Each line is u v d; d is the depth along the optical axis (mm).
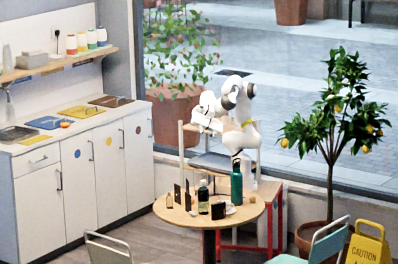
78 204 6982
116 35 7624
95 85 7720
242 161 6302
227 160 7109
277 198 6785
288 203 7024
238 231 7319
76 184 6932
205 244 5869
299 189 6905
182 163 7053
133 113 7315
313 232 6476
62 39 7346
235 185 5742
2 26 6851
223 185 6483
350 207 6715
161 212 5722
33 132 6764
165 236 7263
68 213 6913
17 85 7053
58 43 7319
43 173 6648
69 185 6875
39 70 6886
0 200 6567
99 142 7059
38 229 6695
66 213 6896
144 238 7238
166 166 7644
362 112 5917
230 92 5898
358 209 6681
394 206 6509
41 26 7152
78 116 7100
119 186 7318
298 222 7012
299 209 6978
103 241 7204
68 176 6853
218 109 5866
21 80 7076
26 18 7021
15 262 6636
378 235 6636
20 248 6585
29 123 6960
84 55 7285
